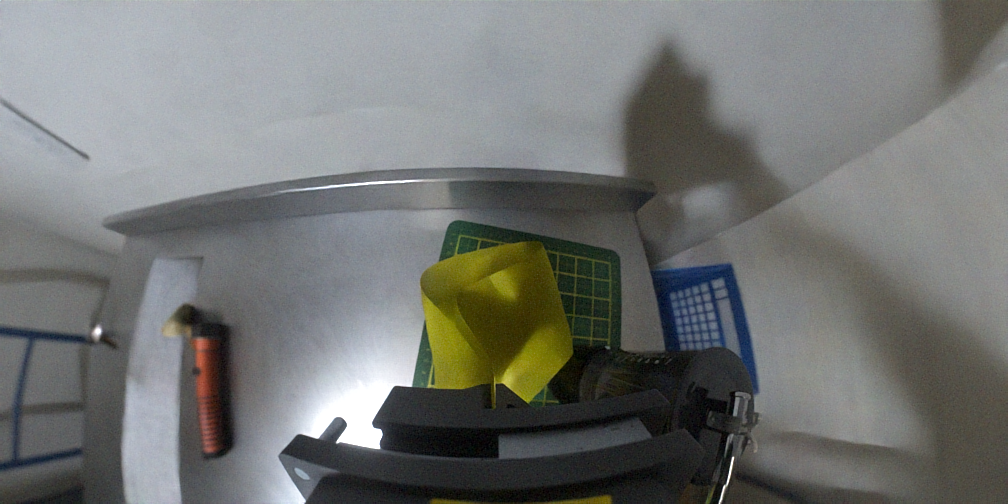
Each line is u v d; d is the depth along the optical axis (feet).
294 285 0.767
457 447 0.172
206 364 0.516
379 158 0.725
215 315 0.656
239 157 0.555
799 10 0.183
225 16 0.201
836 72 0.254
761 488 0.759
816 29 0.195
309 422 0.598
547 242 0.943
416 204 0.909
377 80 0.459
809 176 0.741
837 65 0.236
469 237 0.913
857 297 0.555
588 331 0.828
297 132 0.543
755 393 1.036
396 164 0.767
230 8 0.194
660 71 0.444
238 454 0.481
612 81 0.494
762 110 0.474
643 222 1.342
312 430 0.589
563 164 0.832
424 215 0.940
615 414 0.165
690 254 1.951
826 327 0.718
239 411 0.547
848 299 0.605
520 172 0.826
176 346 0.556
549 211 1.012
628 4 0.306
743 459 1.053
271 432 0.551
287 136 0.545
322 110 0.500
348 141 0.627
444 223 0.936
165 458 0.356
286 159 0.631
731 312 1.467
